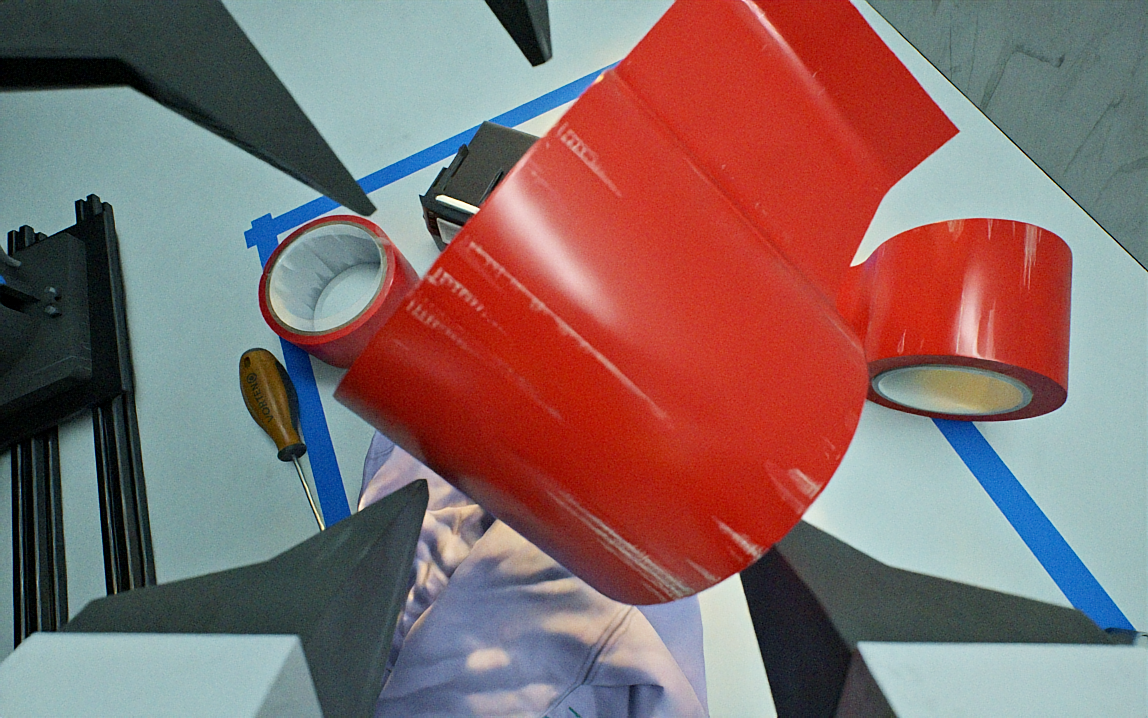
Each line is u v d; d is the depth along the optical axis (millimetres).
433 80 490
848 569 87
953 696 61
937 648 67
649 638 278
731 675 297
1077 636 71
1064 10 318
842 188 142
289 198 468
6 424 399
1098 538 293
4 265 435
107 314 420
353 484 369
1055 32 327
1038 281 252
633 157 87
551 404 86
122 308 450
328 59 522
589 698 281
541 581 293
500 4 117
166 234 476
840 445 97
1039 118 358
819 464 95
